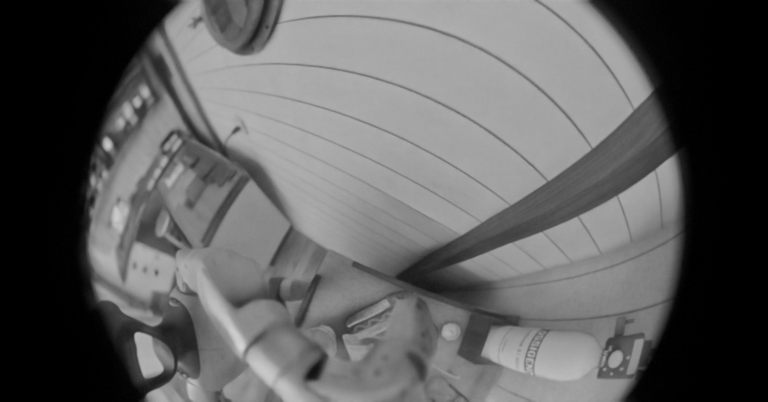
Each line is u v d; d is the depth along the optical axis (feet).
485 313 1.294
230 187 1.863
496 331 0.993
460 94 0.535
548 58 0.197
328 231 3.278
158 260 1.811
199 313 0.442
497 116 0.525
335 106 0.893
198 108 1.516
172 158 1.737
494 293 1.733
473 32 0.281
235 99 1.155
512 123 0.507
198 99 1.385
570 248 0.767
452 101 0.582
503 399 0.674
